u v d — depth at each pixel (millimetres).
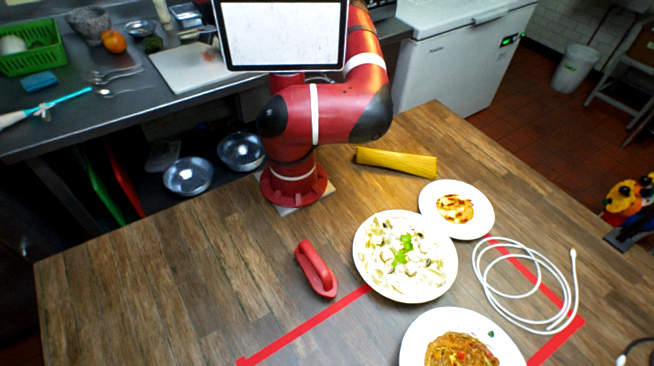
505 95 2821
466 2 1872
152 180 1763
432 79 1971
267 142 840
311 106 736
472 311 800
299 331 796
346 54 860
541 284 895
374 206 1043
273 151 877
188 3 1583
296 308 831
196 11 1594
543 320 834
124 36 1452
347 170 1137
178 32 1492
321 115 730
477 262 925
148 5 1539
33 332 1501
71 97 1158
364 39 856
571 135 2515
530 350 787
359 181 1107
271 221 994
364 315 826
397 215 984
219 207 1020
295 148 880
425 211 1022
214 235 956
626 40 2700
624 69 2744
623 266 939
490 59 2193
